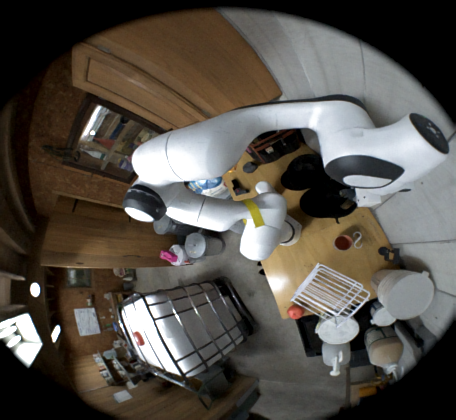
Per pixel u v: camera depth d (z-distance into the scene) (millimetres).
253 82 331
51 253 803
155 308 916
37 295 736
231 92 372
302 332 564
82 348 1488
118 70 193
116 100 380
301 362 879
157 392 742
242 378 1090
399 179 105
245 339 1117
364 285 400
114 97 354
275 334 1222
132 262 1498
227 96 389
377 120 145
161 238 2051
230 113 159
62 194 1071
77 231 1129
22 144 376
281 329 1209
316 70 146
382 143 80
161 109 467
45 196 969
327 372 632
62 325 1554
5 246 496
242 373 1184
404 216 236
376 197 198
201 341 866
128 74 221
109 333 2345
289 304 581
